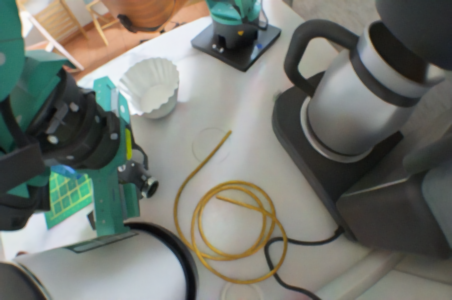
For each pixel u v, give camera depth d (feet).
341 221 0.823
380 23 0.509
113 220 0.548
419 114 0.975
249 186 1.000
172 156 1.068
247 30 1.095
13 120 0.257
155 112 1.009
